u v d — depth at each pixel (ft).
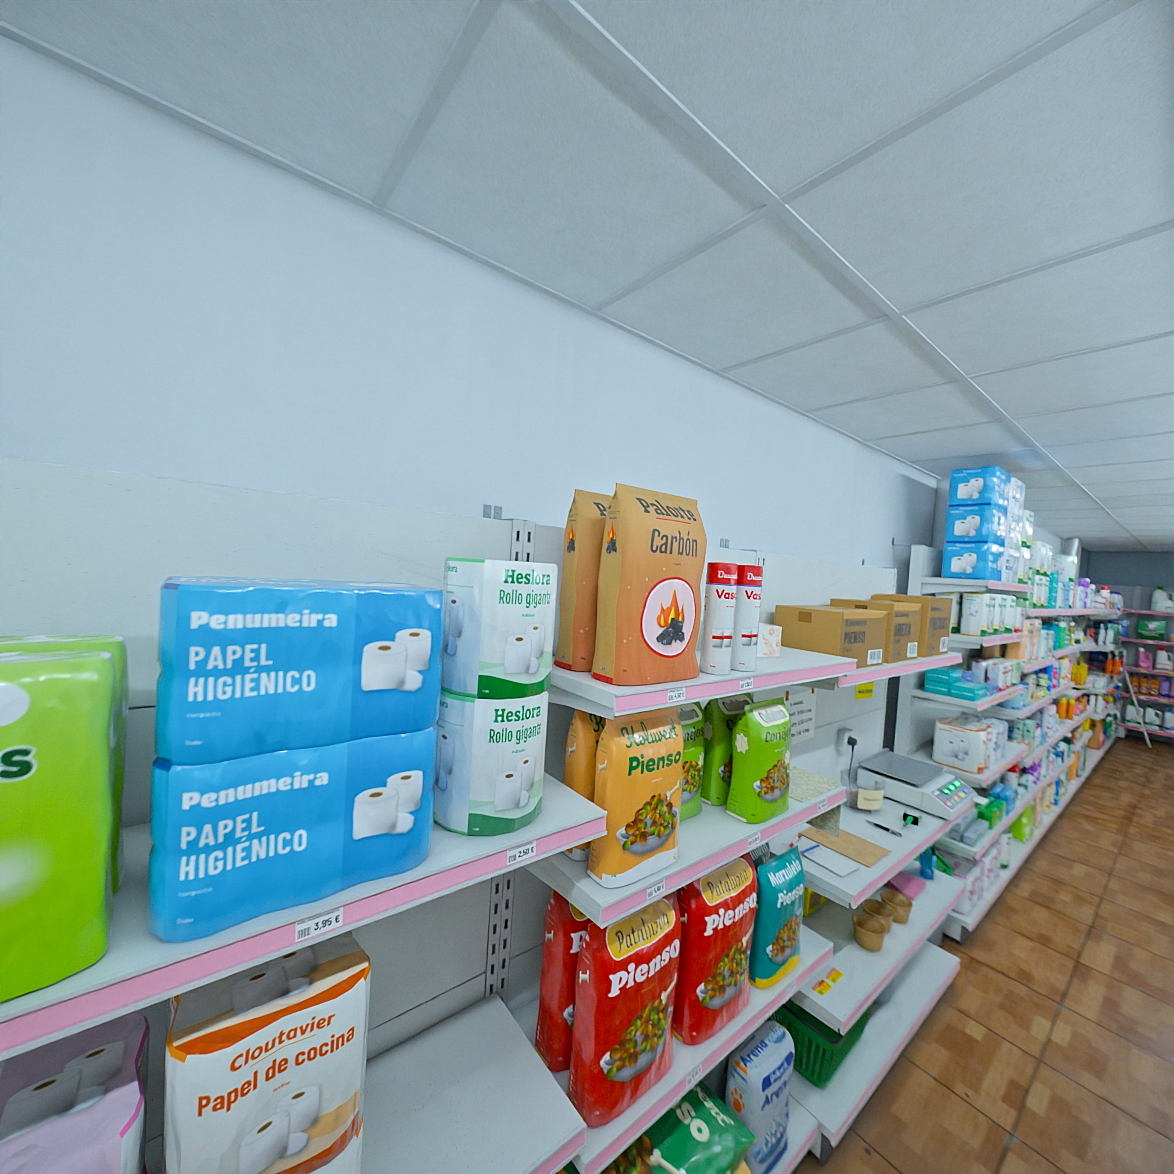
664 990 3.627
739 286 4.199
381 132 2.902
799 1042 5.619
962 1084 6.148
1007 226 3.327
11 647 1.812
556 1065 3.631
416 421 3.833
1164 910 9.928
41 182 2.571
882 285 4.059
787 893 4.585
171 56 2.531
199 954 1.804
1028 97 2.460
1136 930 9.263
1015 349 4.974
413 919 3.522
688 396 5.726
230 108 2.809
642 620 3.234
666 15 2.202
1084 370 5.335
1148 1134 5.712
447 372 3.958
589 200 3.329
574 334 4.688
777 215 3.356
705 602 3.831
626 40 2.316
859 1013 5.288
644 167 3.029
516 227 3.641
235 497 2.725
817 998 5.306
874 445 8.633
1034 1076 6.319
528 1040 3.598
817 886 5.330
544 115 2.723
